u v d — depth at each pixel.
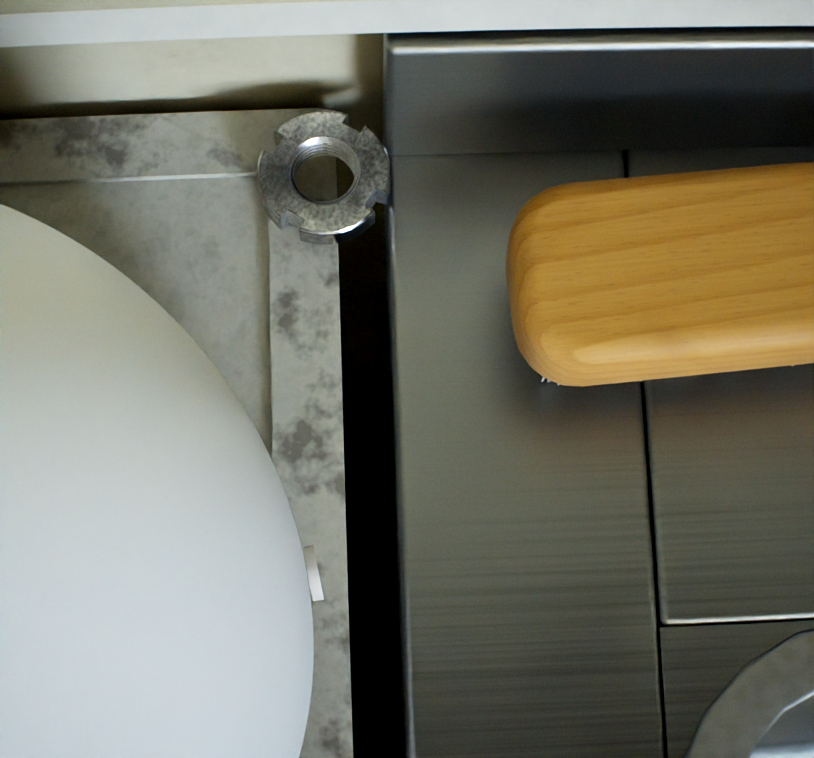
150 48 0.362
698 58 0.339
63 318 0.257
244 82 0.379
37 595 0.231
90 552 0.240
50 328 0.252
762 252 0.340
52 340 0.251
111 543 0.244
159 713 0.253
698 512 0.361
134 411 0.258
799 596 0.357
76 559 0.237
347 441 0.647
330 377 0.367
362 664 1.079
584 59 0.338
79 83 0.376
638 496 0.362
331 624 0.354
